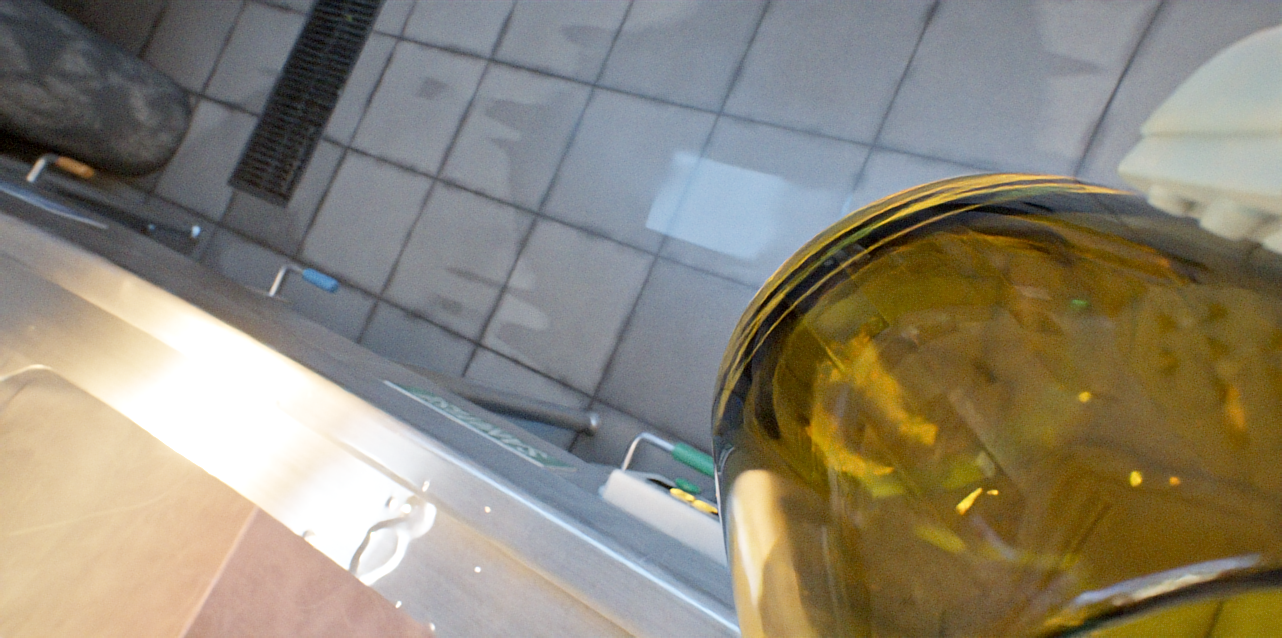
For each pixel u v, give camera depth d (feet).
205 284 2.065
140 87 6.133
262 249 5.741
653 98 4.617
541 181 4.820
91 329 1.597
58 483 1.827
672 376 4.096
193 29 6.766
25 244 1.616
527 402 3.488
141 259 1.719
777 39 4.357
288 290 5.517
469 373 4.672
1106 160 3.489
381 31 5.804
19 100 5.640
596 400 4.254
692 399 4.013
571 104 4.873
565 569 0.957
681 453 2.317
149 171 6.467
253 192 5.949
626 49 4.797
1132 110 3.503
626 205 4.505
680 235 4.299
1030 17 3.795
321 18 6.200
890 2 4.123
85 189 5.357
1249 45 0.176
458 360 4.733
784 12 4.382
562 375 4.390
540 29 5.143
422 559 1.135
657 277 4.292
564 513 0.992
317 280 3.172
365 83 5.736
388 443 1.127
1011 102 3.724
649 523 1.297
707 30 4.575
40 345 1.640
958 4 3.963
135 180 6.571
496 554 1.085
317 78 6.007
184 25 6.827
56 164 7.016
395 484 1.191
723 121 4.370
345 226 5.447
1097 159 3.505
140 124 6.153
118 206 5.529
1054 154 3.583
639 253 4.383
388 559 1.160
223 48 6.546
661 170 4.464
